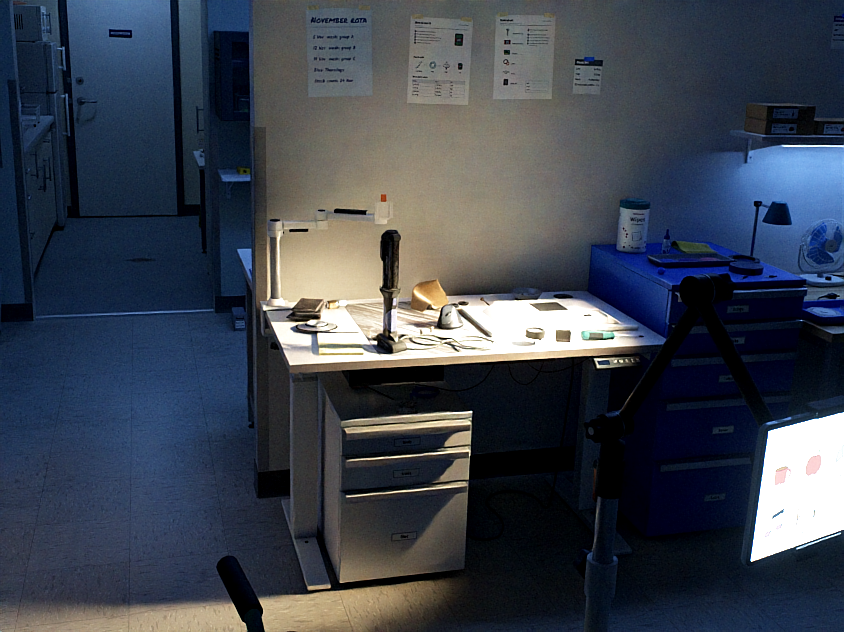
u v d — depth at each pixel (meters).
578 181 3.599
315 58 3.239
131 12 8.217
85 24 8.151
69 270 6.758
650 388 1.433
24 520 3.388
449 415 2.968
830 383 3.242
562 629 2.870
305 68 3.240
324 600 2.975
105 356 5.061
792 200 3.856
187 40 8.401
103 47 8.233
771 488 1.116
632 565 3.229
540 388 3.789
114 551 3.210
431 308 3.363
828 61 3.734
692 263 3.373
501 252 3.595
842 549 3.376
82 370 4.849
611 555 1.540
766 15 3.617
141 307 5.944
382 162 3.391
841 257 3.786
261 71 3.206
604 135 3.578
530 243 3.616
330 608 2.935
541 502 3.622
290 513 3.273
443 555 3.092
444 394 3.118
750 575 3.193
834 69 3.750
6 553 3.177
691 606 3.007
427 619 2.896
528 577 3.137
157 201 8.681
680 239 3.774
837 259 3.985
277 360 3.484
